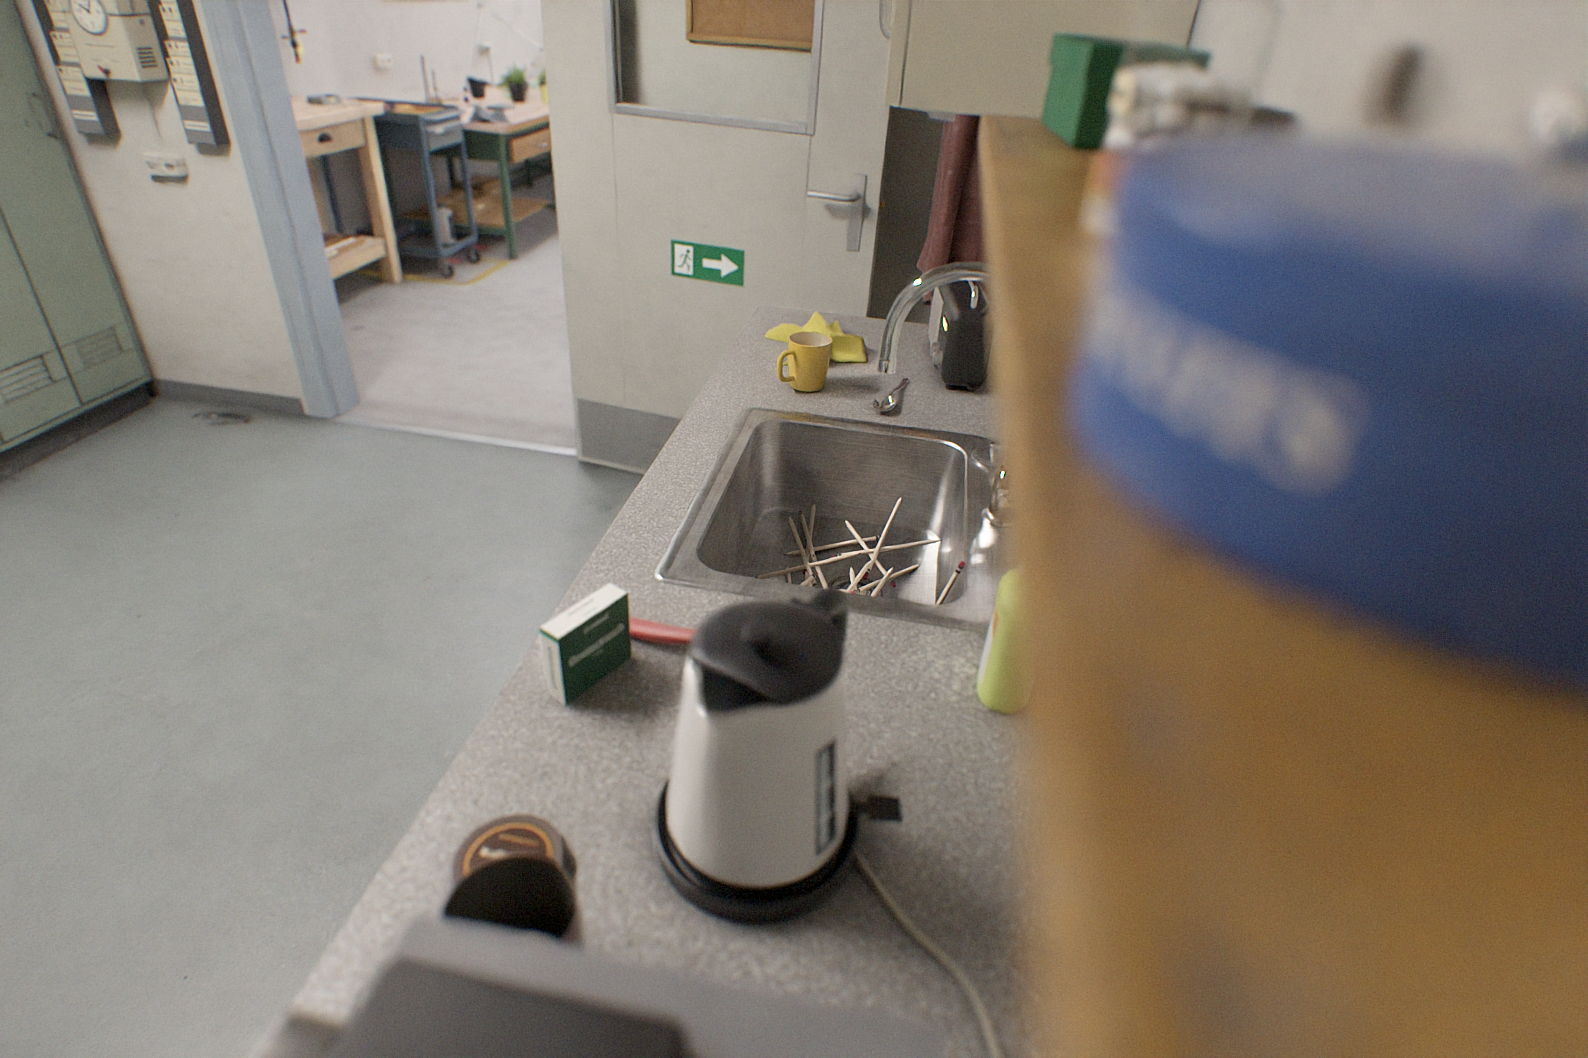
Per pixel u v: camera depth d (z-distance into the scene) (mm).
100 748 1914
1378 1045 90
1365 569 145
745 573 1381
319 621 2319
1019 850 763
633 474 3092
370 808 1824
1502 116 356
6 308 2720
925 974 662
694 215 2533
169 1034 1423
